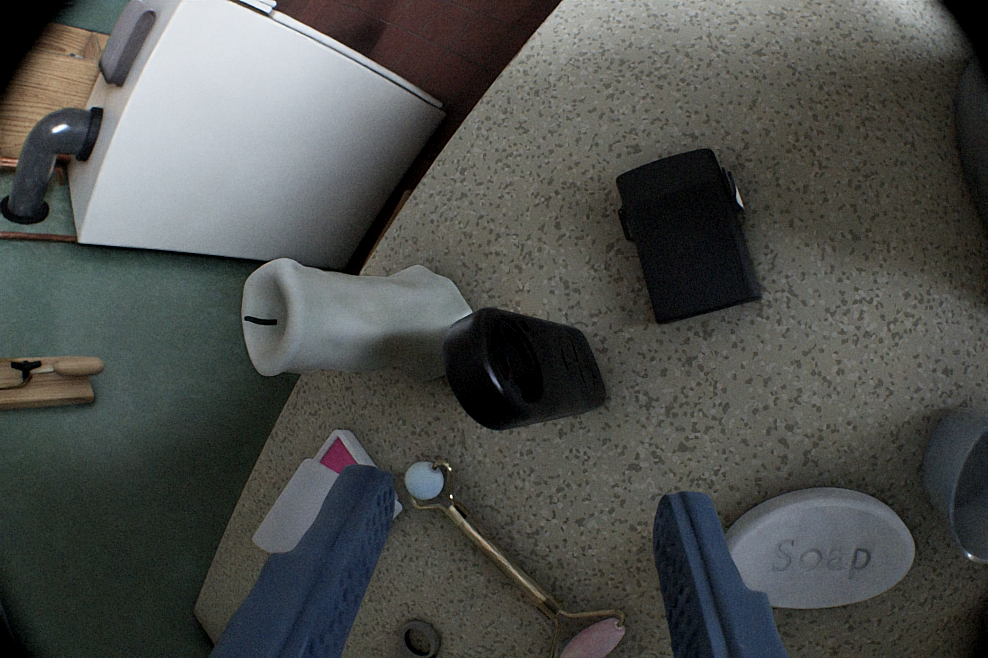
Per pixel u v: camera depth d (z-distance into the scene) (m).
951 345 0.163
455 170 0.276
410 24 1.387
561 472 0.254
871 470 0.184
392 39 1.420
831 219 0.190
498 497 0.271
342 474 0.110
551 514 0.257
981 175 0.132
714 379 0.219
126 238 0.833
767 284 0.206
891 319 0.179
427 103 1.220
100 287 0.752
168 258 0.982
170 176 0.828
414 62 1.380
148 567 0.470
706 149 0.201
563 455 0.253
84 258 0.765
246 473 0.713
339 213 1.295
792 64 0.189
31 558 0.342
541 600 0.245
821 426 0.196
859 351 0.187
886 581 0.154
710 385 0.220
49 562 0.360
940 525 0.164
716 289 0.203
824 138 0.187
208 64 0.713
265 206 1.089
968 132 0.133
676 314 0.211
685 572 0.088
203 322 0.914
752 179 0.206
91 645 0.332
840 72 0.178
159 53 0.614
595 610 0.237
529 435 0.261
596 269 0.243
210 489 0.639
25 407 0.464
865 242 0.183
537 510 0.261
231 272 1.125
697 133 0.216
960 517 0.158
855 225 0.184
